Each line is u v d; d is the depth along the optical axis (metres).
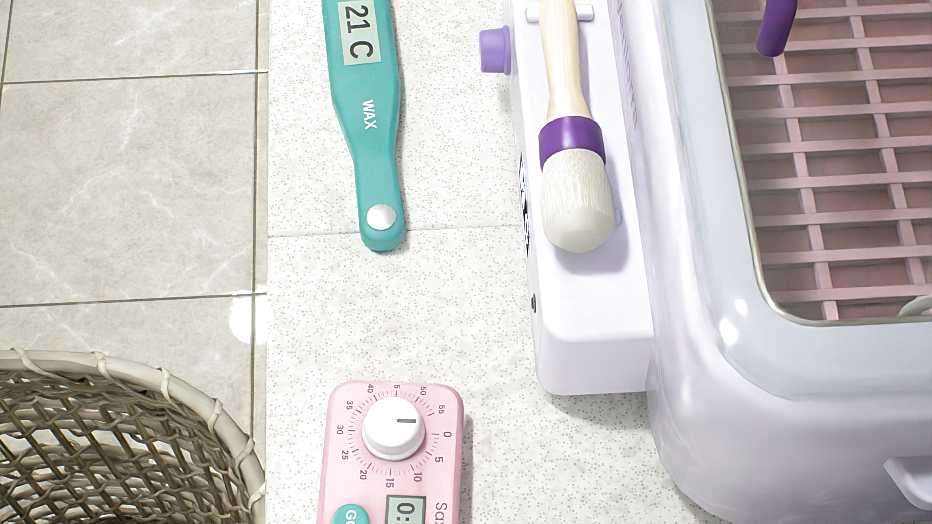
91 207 1.772
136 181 1.792
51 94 1.857
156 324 1.692
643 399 0.690
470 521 0.659
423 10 0.808
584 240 0.620
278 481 0.668
